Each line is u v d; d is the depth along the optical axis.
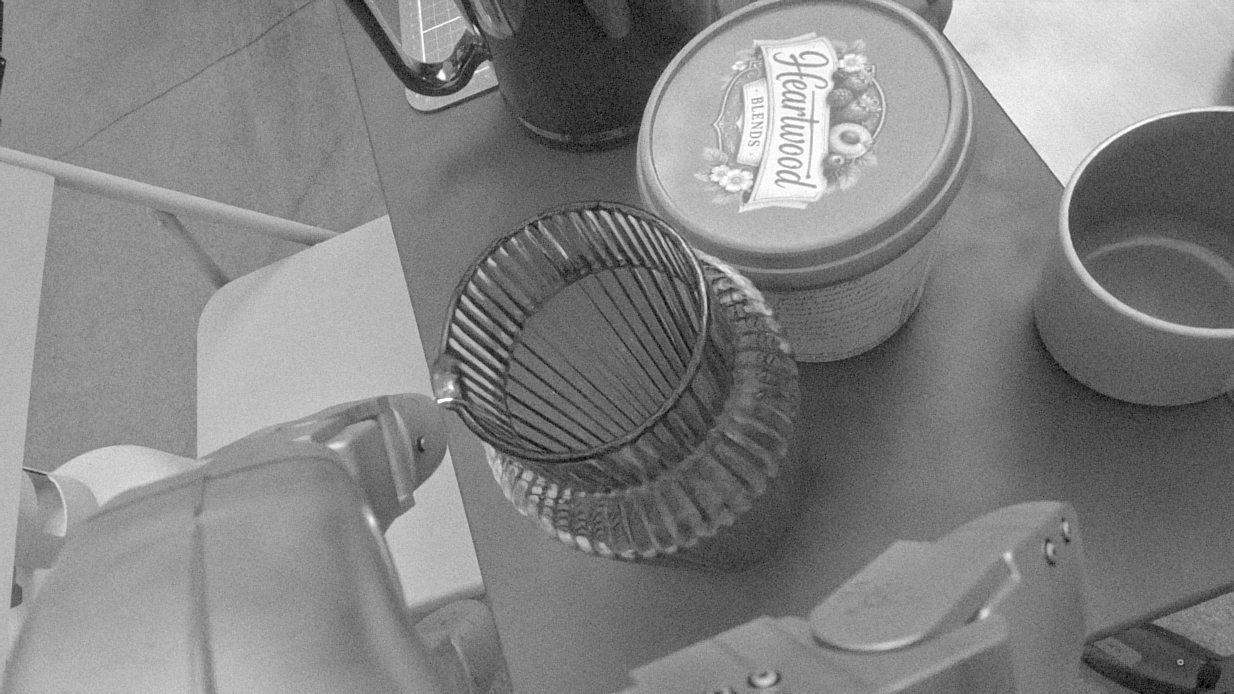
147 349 1.518
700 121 0.277
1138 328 0.243
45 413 1.547
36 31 2.080
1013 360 0.323
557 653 0.340
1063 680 0.103
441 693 0.069
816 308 0.283
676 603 0.332
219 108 1.711
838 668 0.080
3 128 1.964
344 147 1.540
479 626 0.198
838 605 0.093
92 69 1.928
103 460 1.012
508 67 0.389
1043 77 0.361
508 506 0.373
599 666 0.333
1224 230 0.301
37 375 1.594
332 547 0.079
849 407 0.337
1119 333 0.253
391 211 0.464
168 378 1.472
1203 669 0.814
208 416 0.817
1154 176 0.289
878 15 0.269
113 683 0.062
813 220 0.250
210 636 0.066
